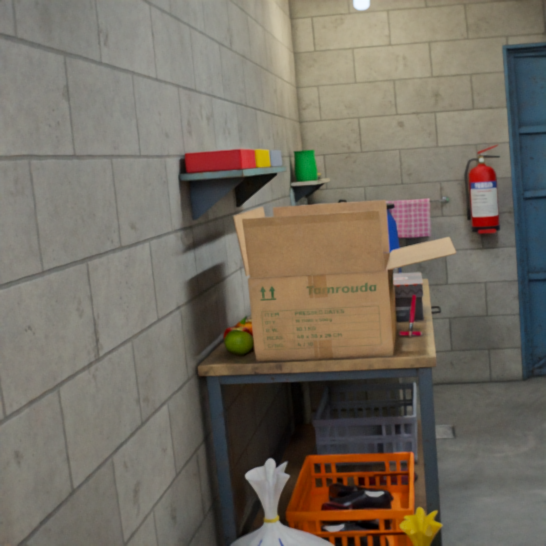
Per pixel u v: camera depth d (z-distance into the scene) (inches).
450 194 196.81
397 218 195.68
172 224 90.55
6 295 53.11
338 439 130.52
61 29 64.30
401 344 98.79
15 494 52.05
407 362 92.30
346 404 149.63
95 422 65.78
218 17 119.78
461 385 200.60
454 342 201.28
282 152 169.59
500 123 193.20
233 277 117.88
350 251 91.74
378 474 117.87
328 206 111.20
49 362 58.54
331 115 197.91
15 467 52.39
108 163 72.75
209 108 110.76
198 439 94.38
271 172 111.22
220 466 97.19
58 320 60.54
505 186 194.95
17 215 55.36
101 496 65.67
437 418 176.70
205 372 95.40
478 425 169.91
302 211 111.65
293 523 99.92
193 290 96.96
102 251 70.01
